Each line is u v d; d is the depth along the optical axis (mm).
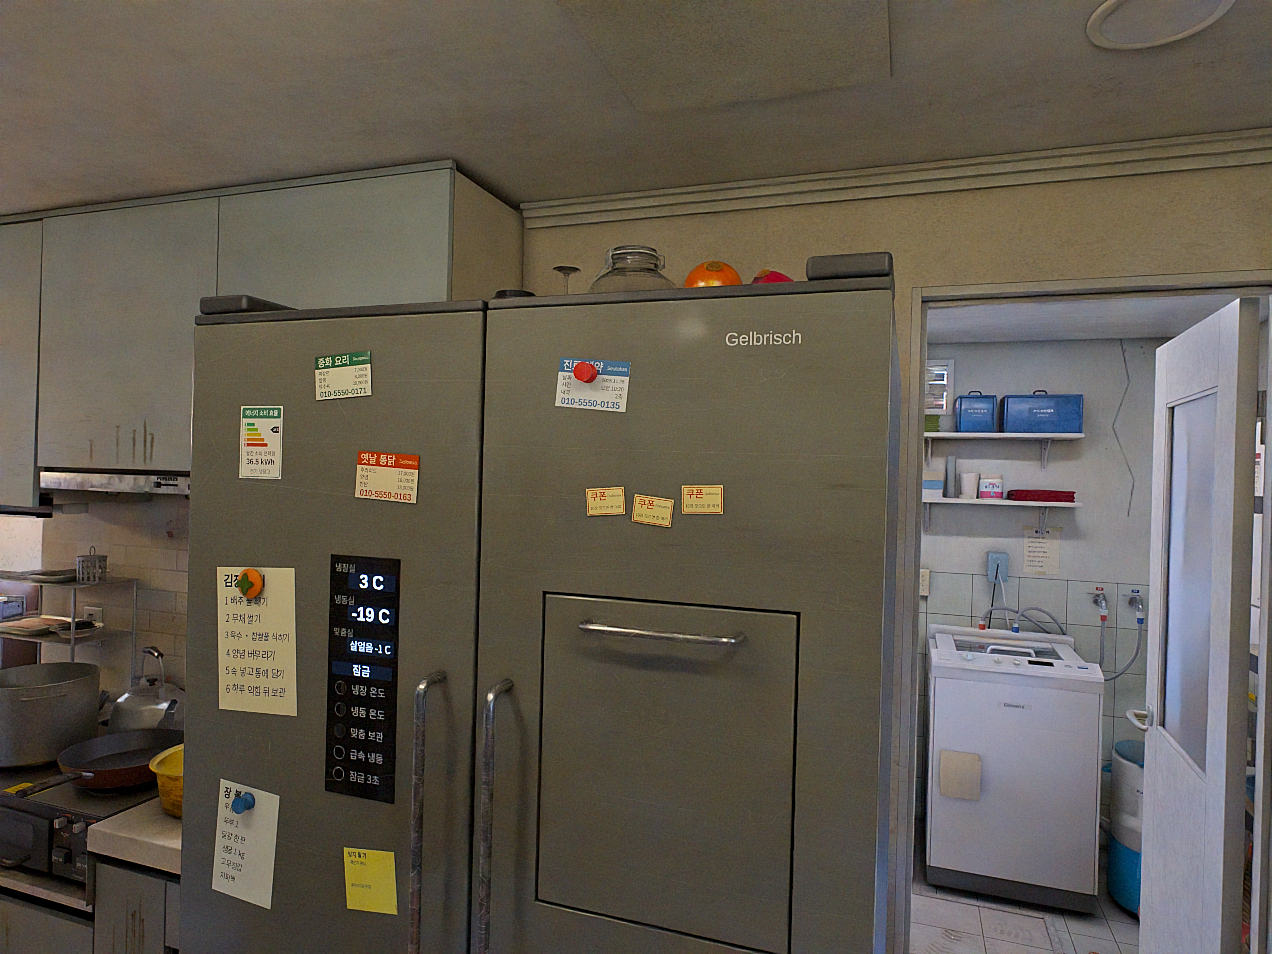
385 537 949
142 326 1946
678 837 824
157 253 1931
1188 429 1945
